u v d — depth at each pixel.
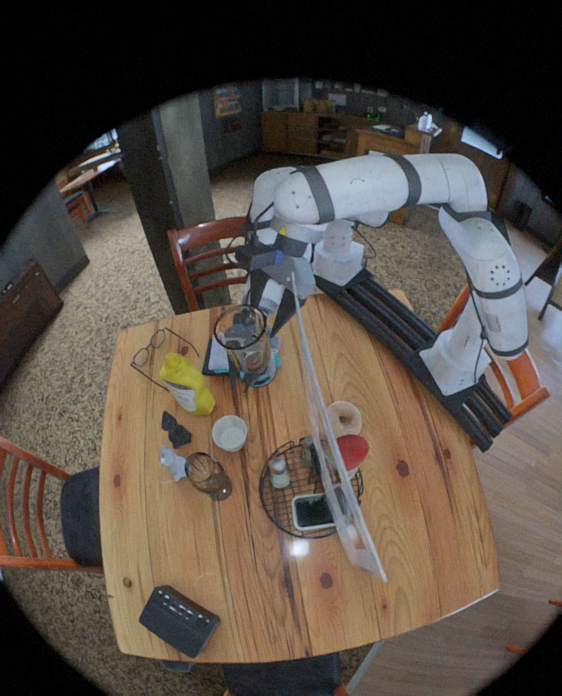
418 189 0.258
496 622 0.990
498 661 0.862
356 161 0.245
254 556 0.552
